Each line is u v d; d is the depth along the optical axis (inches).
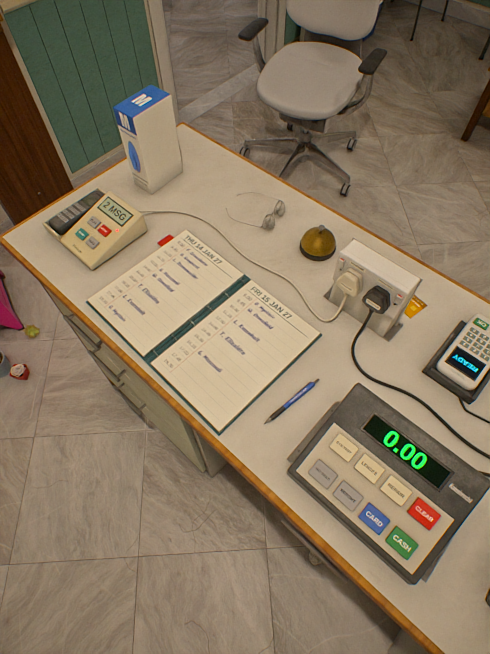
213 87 117.76
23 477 64.49
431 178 97.08
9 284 83.58
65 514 61.68
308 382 32.58
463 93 114.05
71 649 53.52
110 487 63.50
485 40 128.02
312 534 27.20
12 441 67.39
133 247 39.99
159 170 42.43
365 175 98.02
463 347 32.21
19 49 71.02
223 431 30.64
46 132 79.26
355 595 55.90
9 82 69.67
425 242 87.18
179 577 57.35
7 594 56.70
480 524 27.28
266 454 29.82
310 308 35.86
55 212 42.59
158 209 42.54
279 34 114.60
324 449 28.06
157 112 38.09
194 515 61.29
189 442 47.46
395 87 116.11
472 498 25.27
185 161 46.26
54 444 67.01
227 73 121.28
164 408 43.26
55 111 81.74
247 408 31.59
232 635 53.96
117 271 38.54
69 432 67.97
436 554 24.98
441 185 95.81
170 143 41.51
